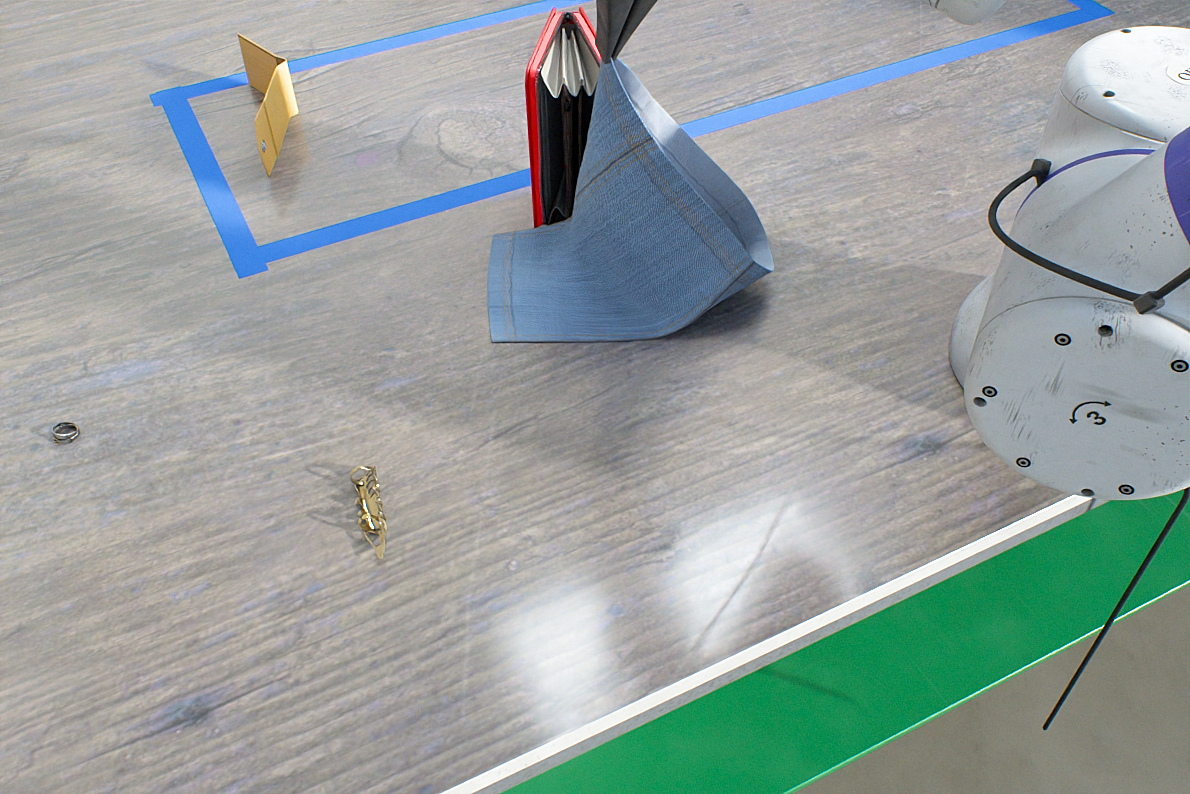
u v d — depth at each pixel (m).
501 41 1.368
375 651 0.777
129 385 0.961
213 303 1.034
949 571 0.879
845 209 1.124
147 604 0.806
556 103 1.054
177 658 0.775
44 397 0.952
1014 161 1.179
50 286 1.054
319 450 0.907
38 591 0.815
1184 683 1.540
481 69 1.322
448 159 1.193
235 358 0.983
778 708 1.267
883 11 1.411
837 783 1.446
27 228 1.117
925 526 0.847
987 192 1.141
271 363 0.978
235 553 0.836
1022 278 0.677
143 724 0.740
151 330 1.010
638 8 0.803
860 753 1.229
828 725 1.252
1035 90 1.277
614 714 0.746
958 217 1.113
